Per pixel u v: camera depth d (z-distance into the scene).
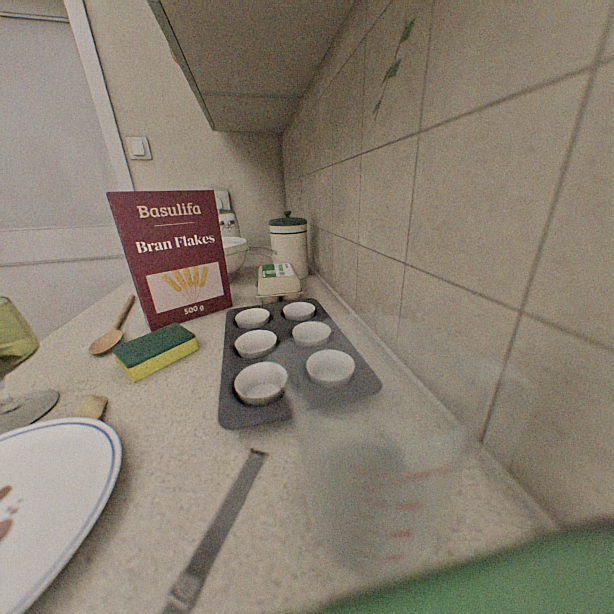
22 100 1.161
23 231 1.317
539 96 0.163
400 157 0.312
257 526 0.194
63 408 0.314
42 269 1.406
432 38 0.242
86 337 0.478
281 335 0.408
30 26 1.089
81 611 0.157
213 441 0.264
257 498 0.212
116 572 0.173
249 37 0.455
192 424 0.285
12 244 1.325
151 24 0.969
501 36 0.181
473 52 0.203
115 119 1.036
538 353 0.182
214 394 0.327
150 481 0.228
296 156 0.896
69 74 1.168
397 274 0.350
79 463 0.238
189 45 0.472
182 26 0.419
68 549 0.171
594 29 0.135
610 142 0.134
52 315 1.499
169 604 0.158
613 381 0.144
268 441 0.262
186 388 0.339
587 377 0.156
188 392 0.332
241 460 0.244
